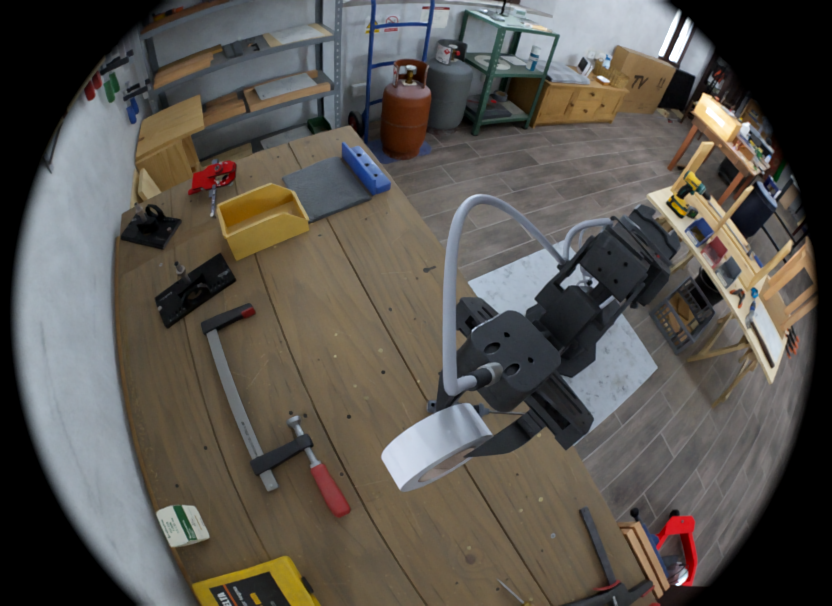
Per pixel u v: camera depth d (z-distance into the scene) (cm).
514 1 185.4
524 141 235.5
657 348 163.6
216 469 48.4
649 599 40.9
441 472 35.9
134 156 96.2
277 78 162.5
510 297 90.0
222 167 69.2
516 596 42.5
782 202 339.0
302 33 129.8
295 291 65.6
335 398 57.1
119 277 62.2
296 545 44.7
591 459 133.1
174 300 60.5
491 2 174.1
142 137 100.7
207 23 108.8
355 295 66.5
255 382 56.5
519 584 44.3
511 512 50.6
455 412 32.1
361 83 193.1
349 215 75.7
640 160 257.5
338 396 57.3
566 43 219.3
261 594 37.1
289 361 59.1
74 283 44.6
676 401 149.5
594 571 45.2
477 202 20.3
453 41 178.2
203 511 44.5
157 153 98.5
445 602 42.3
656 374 156.0
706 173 286.8
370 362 60.7
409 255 72.1
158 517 36.2
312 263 68.9
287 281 66.4
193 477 46.9
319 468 49.0
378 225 75.1
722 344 171.5
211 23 110.1
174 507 37.8
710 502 121.7
